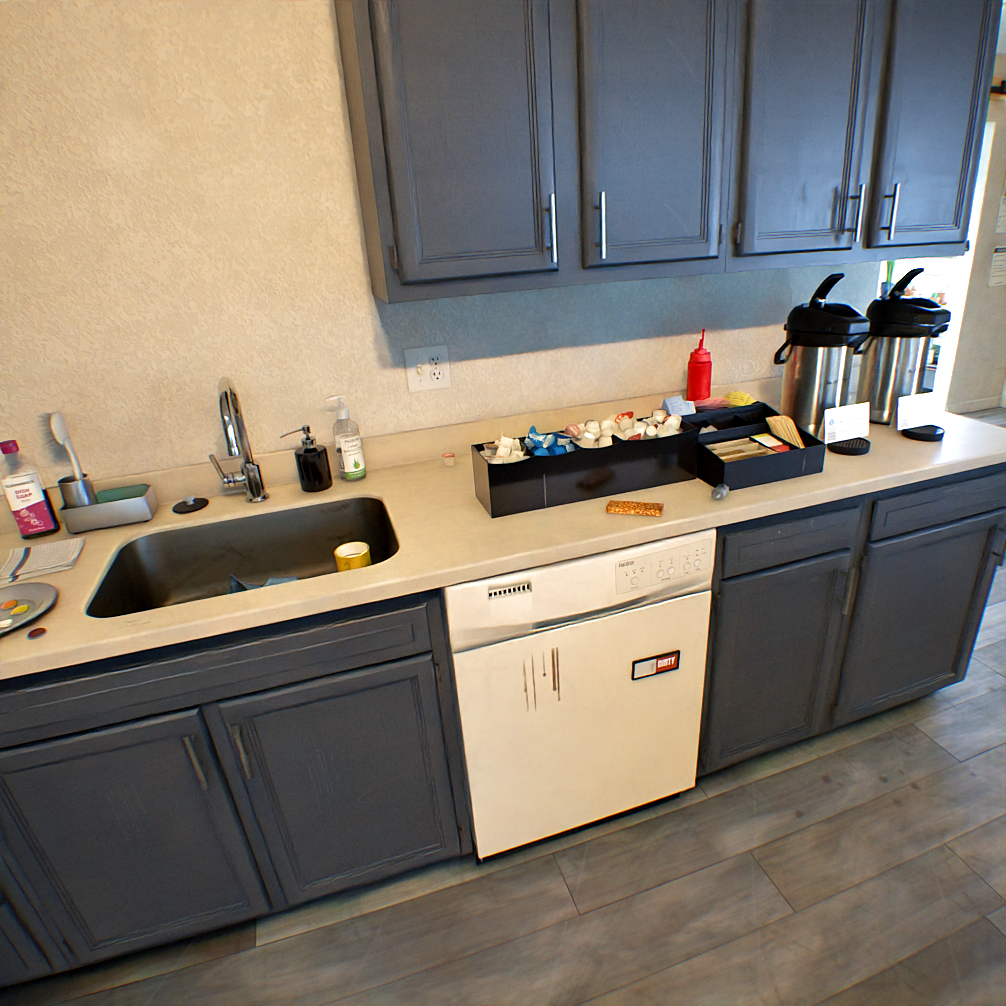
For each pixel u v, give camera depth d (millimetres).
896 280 5580
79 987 1343
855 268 1976
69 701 1056
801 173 1458
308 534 1562
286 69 1336
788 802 1704
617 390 1872
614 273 1420
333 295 1537
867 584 1588
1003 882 1430
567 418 1837
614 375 1851
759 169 1413
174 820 1219
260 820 1271
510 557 1209
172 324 1449
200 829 1245
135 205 1341
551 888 1526
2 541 1425
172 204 1362
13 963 1214
